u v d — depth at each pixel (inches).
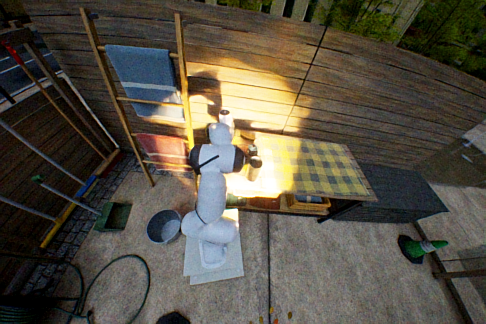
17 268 37.02
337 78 45.03
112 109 58.49
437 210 55.53
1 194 33.48
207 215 19.60
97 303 40.19
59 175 49.88
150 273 47.94
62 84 43.58
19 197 37.95
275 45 39.28
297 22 34.95
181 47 32.88
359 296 50.75
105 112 59.84
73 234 51.01
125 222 57.23
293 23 35.18
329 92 48.86
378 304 49.36
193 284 47.53
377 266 58.48
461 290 51.31
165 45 40.25
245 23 35.78
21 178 38.26
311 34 36.70
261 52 40.85
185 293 45.92
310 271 54.97
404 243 65.61
